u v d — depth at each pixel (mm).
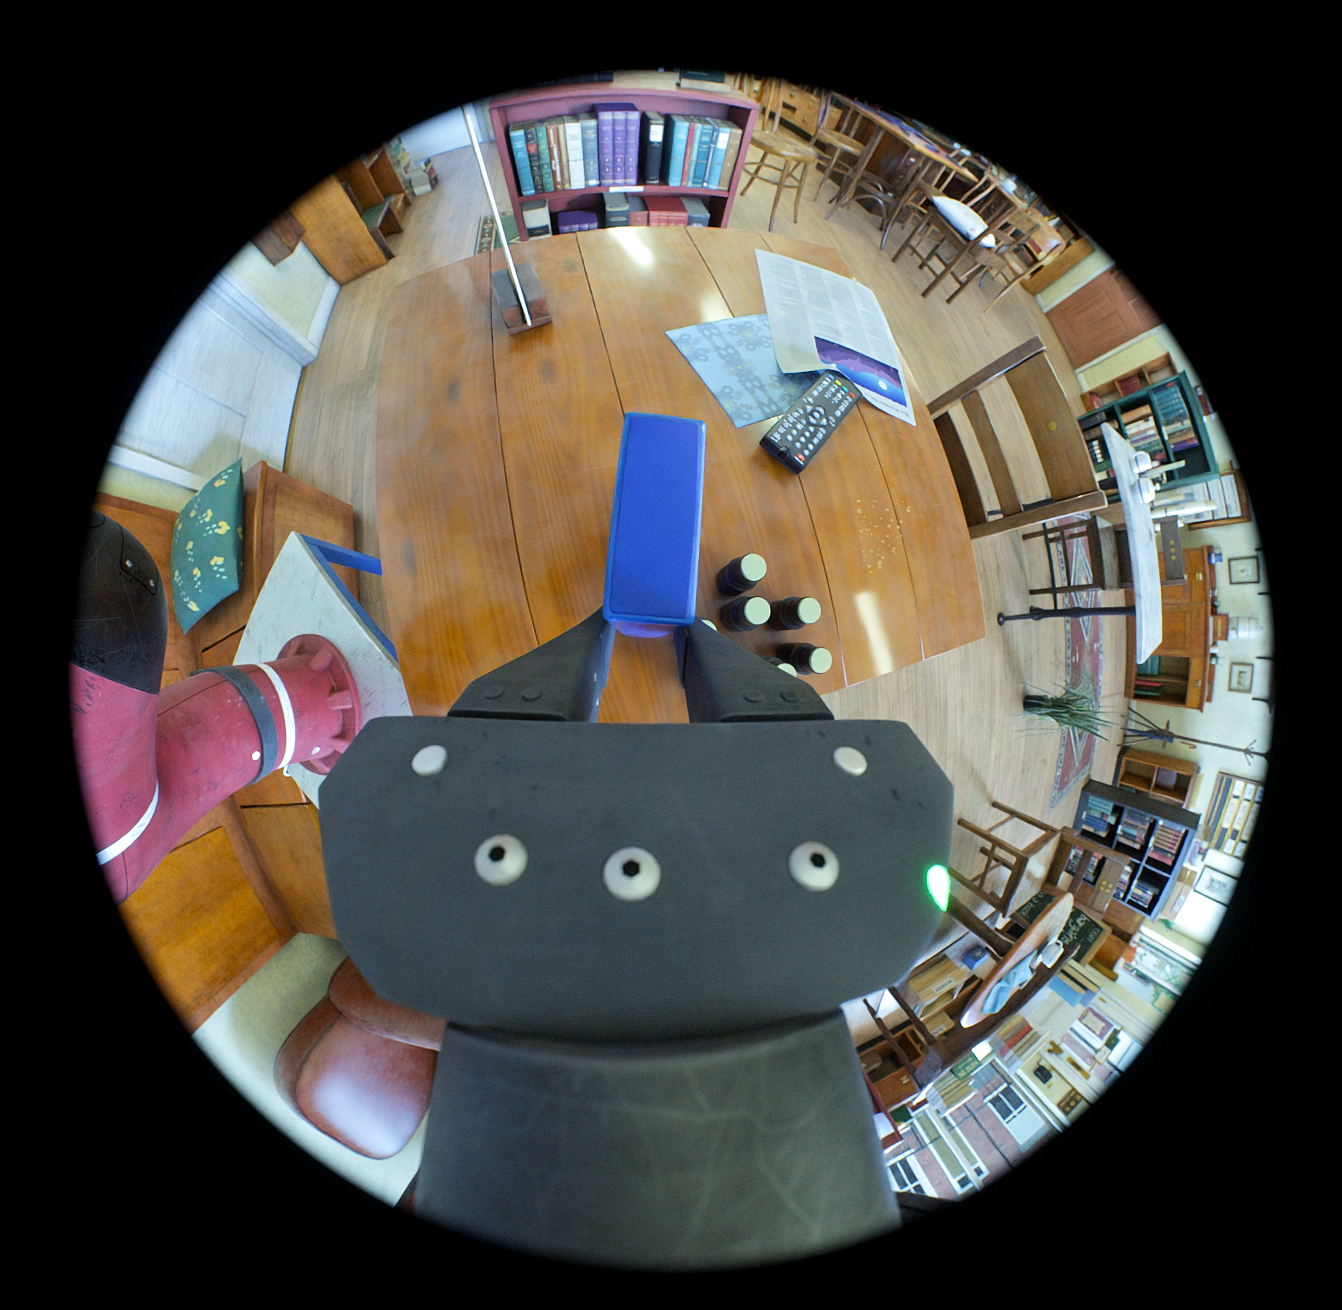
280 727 207
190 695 115
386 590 233
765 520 270
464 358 216
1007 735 1282
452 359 214
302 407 698
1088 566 1337
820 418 245
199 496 272
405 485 225
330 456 769
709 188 427
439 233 639
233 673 165
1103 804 1341
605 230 207
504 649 254
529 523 246
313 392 697
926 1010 1067
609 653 121
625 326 233
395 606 236
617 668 267
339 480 792
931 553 296
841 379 242
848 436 272
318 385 697
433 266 687
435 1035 419
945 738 1201
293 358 580
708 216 545
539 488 244
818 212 852
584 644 90
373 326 699
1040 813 1454
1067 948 734
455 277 193
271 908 445
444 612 244
